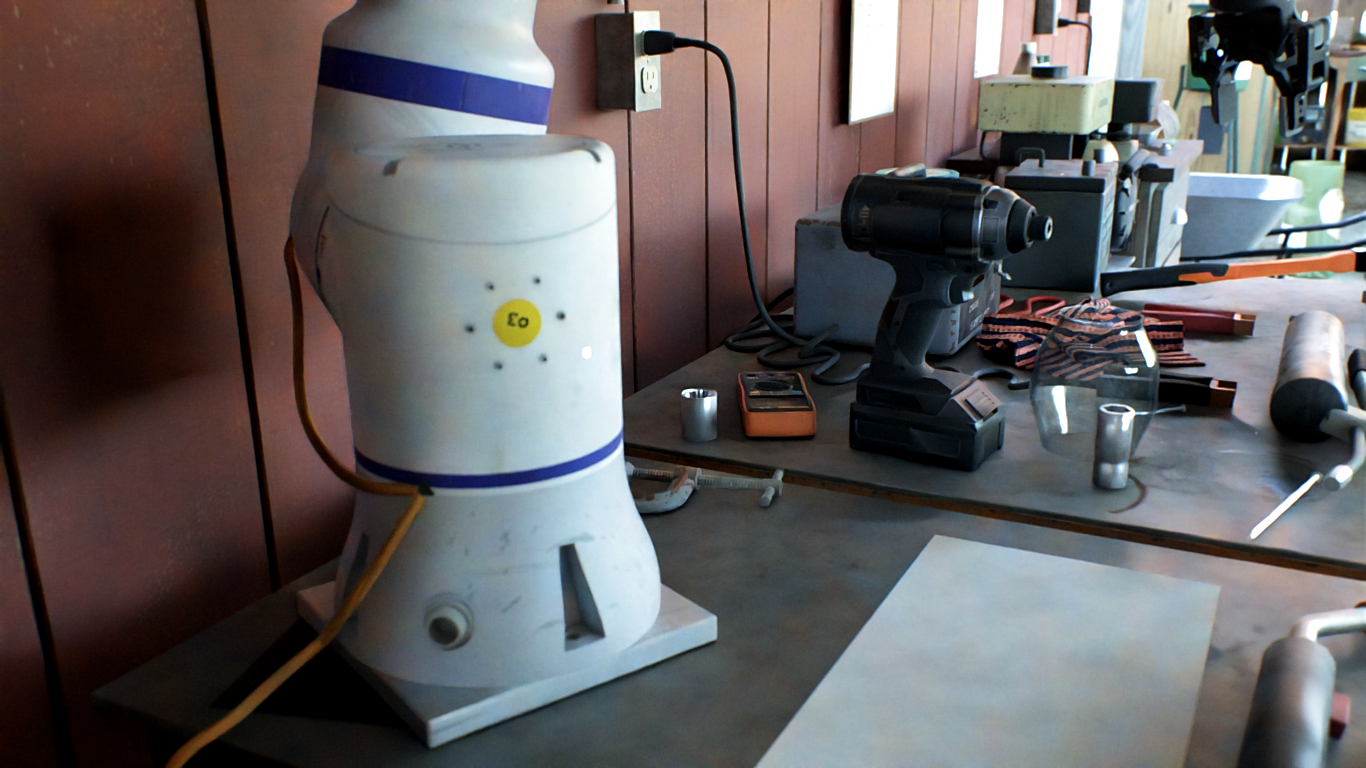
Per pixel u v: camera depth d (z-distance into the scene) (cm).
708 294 166.8
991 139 296.4
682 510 94.7
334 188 64.0
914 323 103.1
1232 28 110.6
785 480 103.5
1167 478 99.6
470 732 65.4
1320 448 105.8
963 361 133.5
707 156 160.9
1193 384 117.3
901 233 100.0
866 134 215.2
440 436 64.6
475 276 61.8
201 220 89.0
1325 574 85.4
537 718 67.0
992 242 96.5
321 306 101.1
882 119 221.9
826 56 193.4
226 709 68.2
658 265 152.7
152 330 86.5
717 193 165.0
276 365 97.5
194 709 68.4
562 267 63.7
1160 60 603.6
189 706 68.7
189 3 85.5
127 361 85.0
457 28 77.6
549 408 65.4
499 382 63.8
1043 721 65.9
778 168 182.4
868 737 64.7
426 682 67.3
